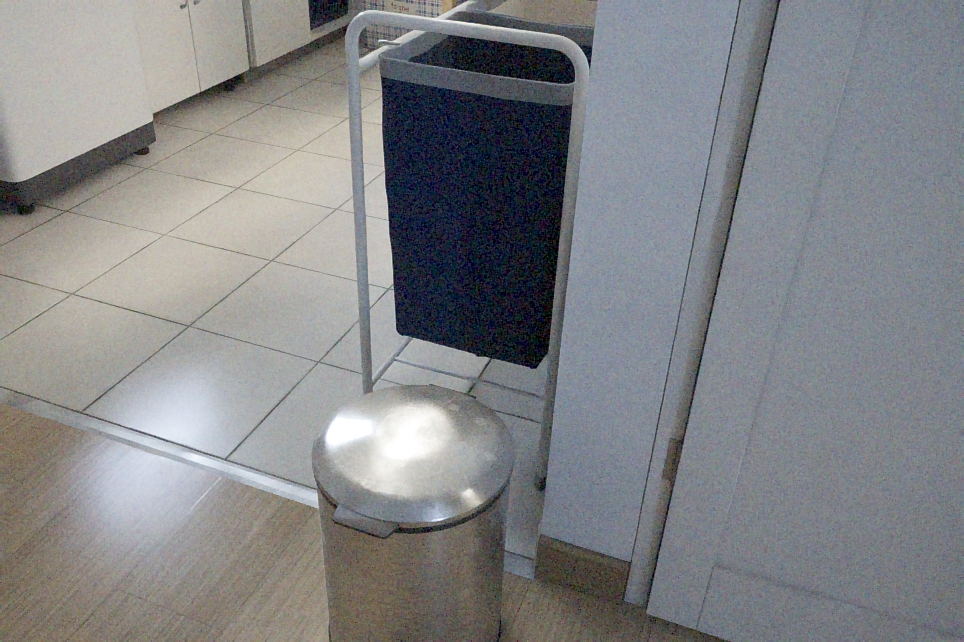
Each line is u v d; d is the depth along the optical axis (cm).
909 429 96.8
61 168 235.2
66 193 243.4
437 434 102.5
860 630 113.3
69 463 151.3
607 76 90.7
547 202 126.2
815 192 86.8
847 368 95.8
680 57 87.0
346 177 259.6
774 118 84.4
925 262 86.7
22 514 140.9
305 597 128.9
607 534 124.7
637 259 100.4
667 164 93.2
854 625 113.3
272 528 140.2
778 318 95.1
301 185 253.6
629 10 86.5
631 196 96.6
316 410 166.0
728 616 121.0
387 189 135.7
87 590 128.5
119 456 153.3
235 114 302.0
